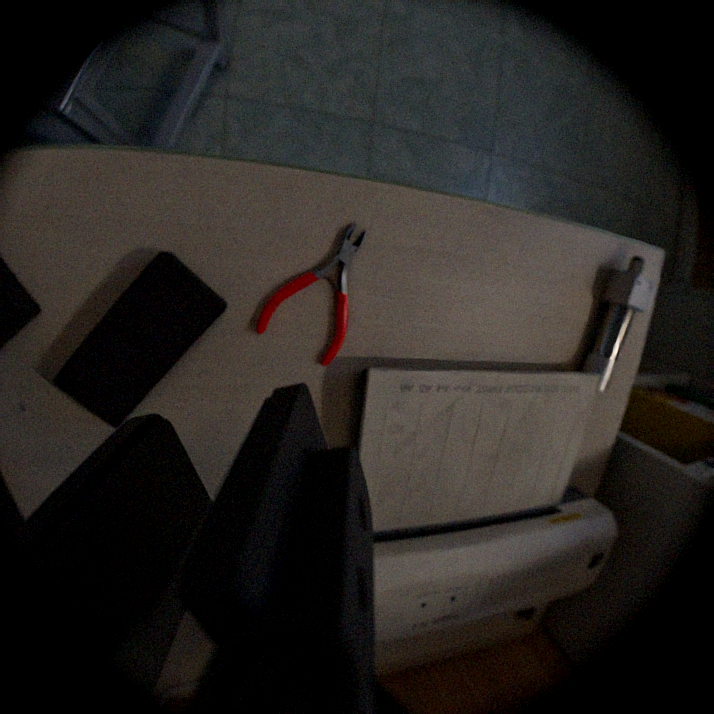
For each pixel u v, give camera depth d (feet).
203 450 0.931
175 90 2.589
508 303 1.044
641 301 1.043
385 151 3.146
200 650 1.130
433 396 0.933
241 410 0.927
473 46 3.043
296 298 0.883
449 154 3.295
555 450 1.117
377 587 0.880
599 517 1.140
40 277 0.720
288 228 0.833
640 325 1.226
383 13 2.781
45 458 0.827
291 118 2.876
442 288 0.976
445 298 0.987
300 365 0.934
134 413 0.858
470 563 0.962
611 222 4.000
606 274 1.115
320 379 0.959
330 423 1.004
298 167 0.802
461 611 1.002
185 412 0.891
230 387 0.903
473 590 0.984
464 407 0.969
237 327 0.866
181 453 0.221
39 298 0.731
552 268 1.051
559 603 1.610
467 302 1.008
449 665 1.496
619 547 1.344
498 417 1.011
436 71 3.040
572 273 1.076
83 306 0.762
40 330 0.749
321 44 2.751
